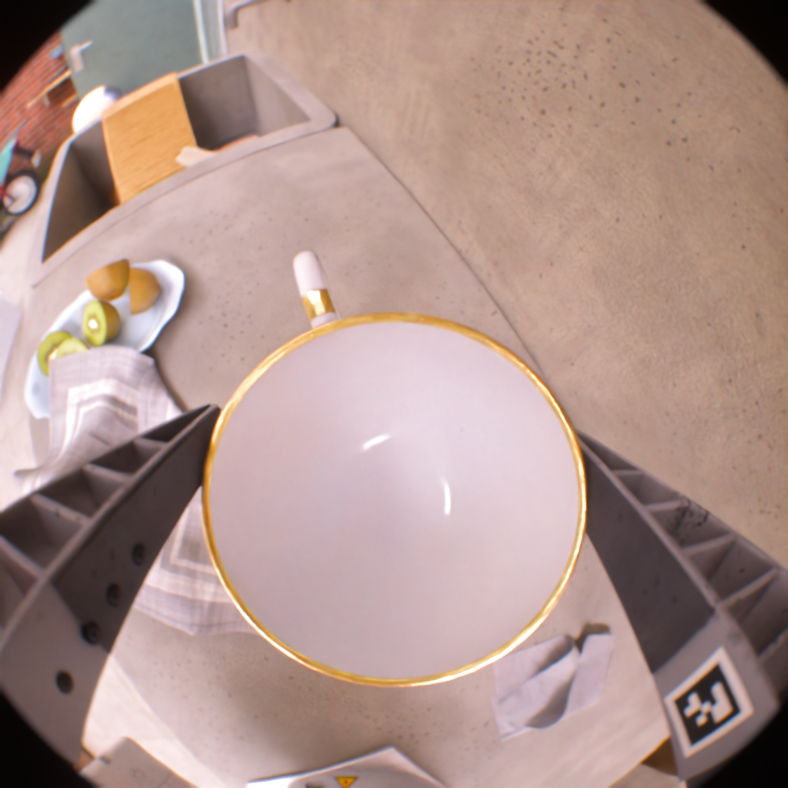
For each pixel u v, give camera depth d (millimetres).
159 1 536
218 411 92
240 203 393
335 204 406
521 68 180
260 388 89
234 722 227
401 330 91
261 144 431
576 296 282
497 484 112
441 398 114
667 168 142
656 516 59
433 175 367
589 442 91
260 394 91
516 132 233
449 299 386
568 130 190
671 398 229
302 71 469
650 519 55
